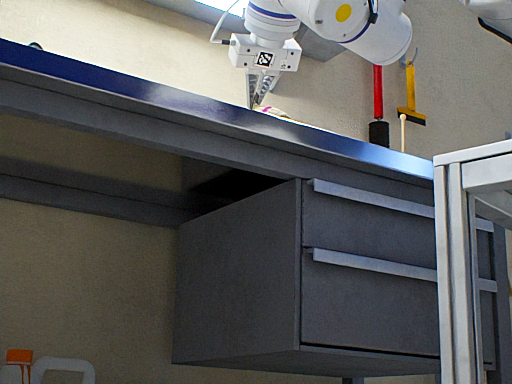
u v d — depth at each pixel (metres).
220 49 2.024
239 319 1.471
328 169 1.436
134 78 1.200
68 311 1.650
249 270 1.472
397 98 2.351
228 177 1.541
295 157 1.399
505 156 1.017
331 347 1.453
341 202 1.438
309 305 1.347
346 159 1.420
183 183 1.588
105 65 1.828
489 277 1.622
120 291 1.725
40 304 1.621
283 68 1.449
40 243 1.649
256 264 1.456
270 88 2.080
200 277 1.624
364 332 1.401
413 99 2.321
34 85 1.151
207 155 1.301
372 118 2.274
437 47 2.506
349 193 1.420
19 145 1.401
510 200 1.175
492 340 1.586
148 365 1.723
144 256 1.775
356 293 1.410
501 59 2.680
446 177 1.072
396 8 1.338
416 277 1.466
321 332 1.348
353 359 1.440
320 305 1.360
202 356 1.560
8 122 1.296
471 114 2.526
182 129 1.281
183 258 1.701
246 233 1.504
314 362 1.525
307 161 1.413
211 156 1.305
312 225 1.389
